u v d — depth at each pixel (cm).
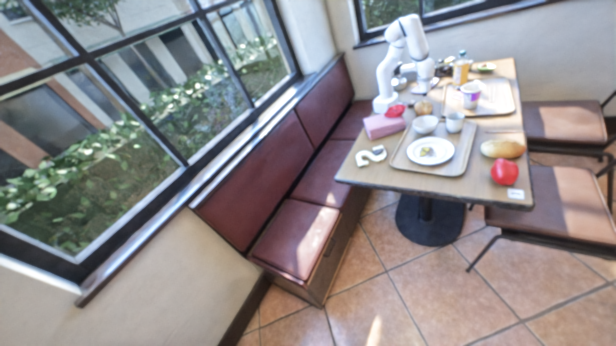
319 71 183.0
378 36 189.8
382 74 125.9
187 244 107.0
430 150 100.7
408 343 110.1
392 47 125.5
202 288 116.0
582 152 108.0
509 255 122.3
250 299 143.4
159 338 100.6
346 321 126.0
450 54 166.0
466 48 159.0
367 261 146.9
